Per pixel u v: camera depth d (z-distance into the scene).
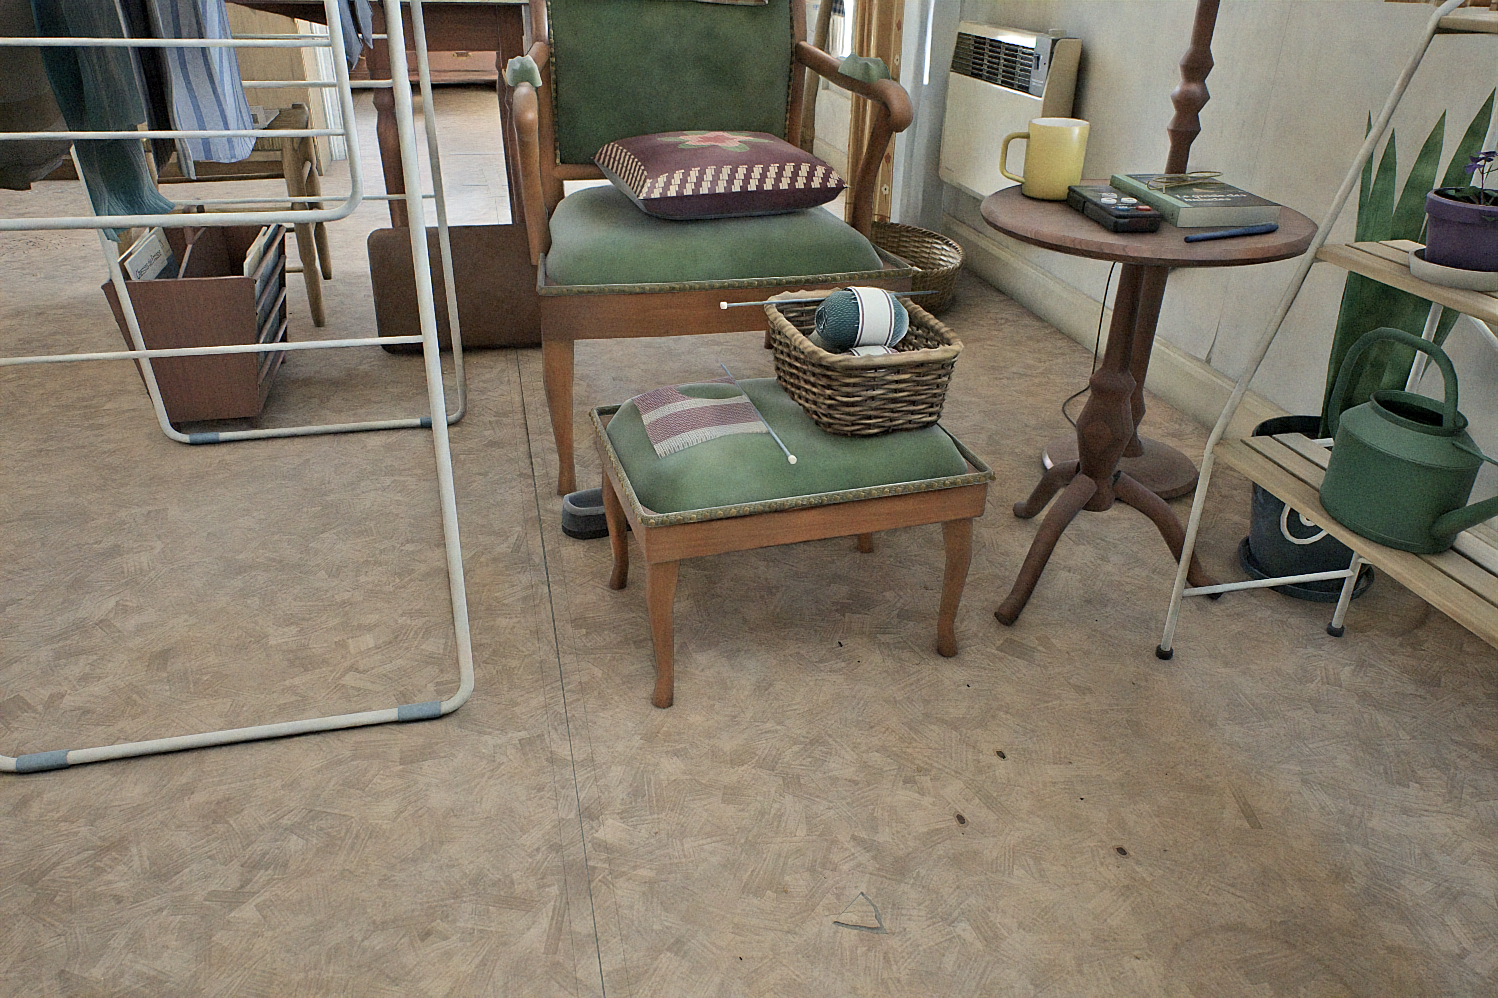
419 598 1.590
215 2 1.257
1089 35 2.506
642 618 1.553
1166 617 1.579
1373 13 1.725
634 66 2.031
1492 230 1.077
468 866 1.139
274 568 1.658
